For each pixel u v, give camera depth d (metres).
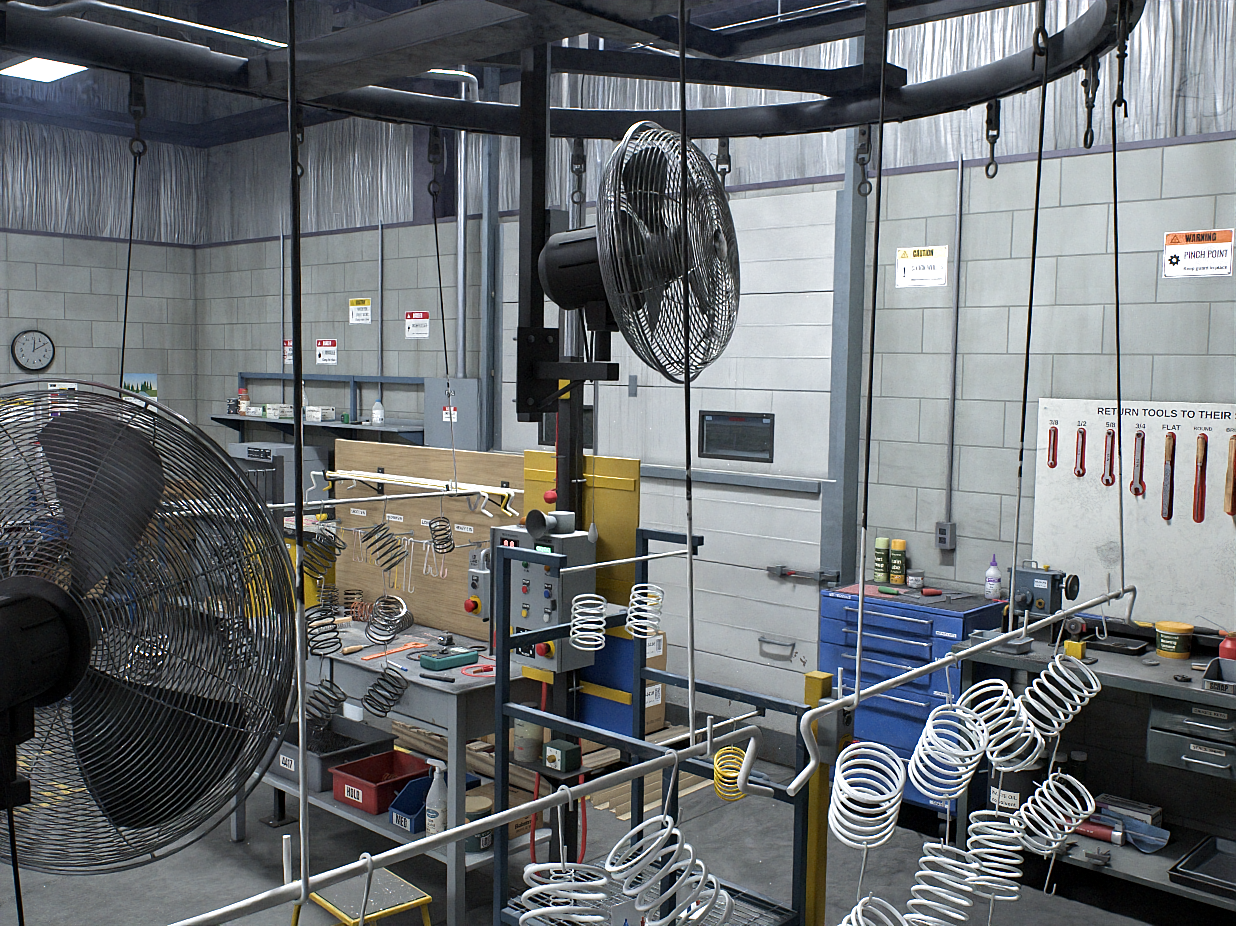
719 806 5.451
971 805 5.085
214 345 9.751
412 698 4.118
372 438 8.379
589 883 1.129
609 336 2.431
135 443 1.819
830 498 5.755
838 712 2.850
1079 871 4.802
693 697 1.205
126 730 1.909
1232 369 4.652
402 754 4.808
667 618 6.479
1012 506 5.274
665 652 6.179
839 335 5.737
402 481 4.682
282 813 5.176
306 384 8.893
